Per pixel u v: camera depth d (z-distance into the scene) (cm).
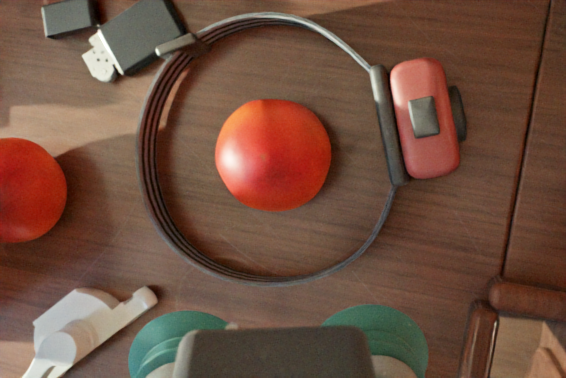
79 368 42.1
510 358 113.0
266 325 39.9
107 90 41.2
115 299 41.4
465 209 37.6
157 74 37.9
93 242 41.7
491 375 113.6
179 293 40.8
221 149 35.6
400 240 38.3
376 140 38.4
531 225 37.0
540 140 36.8
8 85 42.4
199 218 40.4
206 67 40.1
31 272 42.5
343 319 19.5
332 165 38.9
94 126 41.5
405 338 19.6
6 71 42.4
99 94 41.3
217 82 40.0
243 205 39.9
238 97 39.8
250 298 40.0
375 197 38.5
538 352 104.9
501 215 37.3
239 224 40.0
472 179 37.5
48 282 42.3
